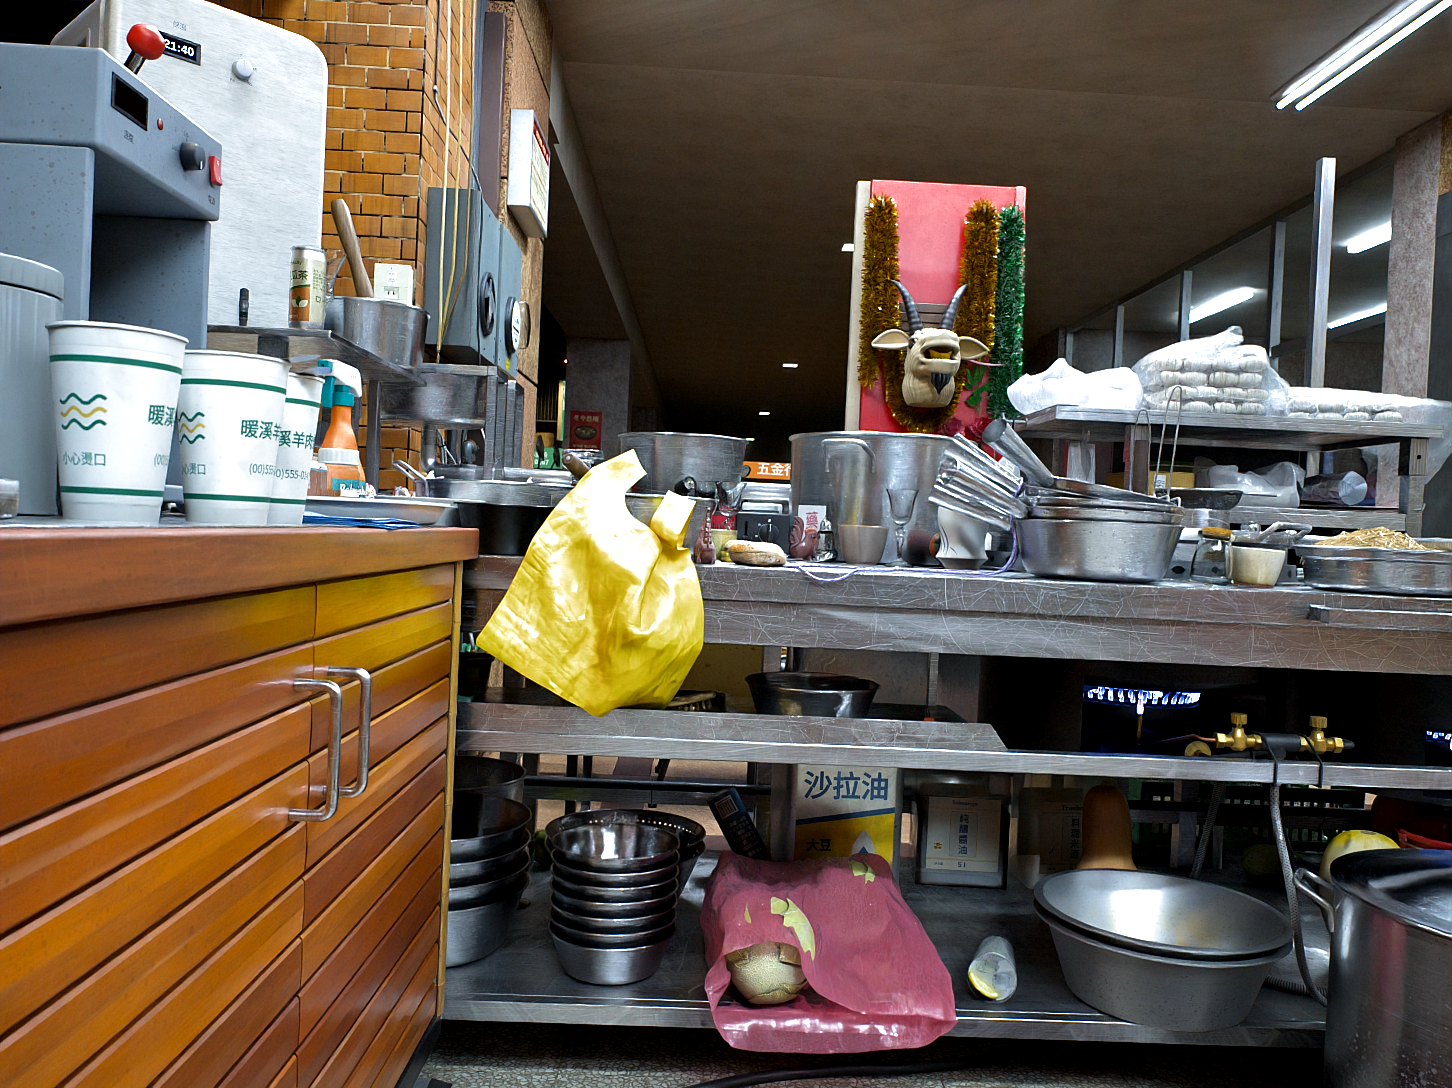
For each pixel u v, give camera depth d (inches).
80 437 29.97
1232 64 190.85
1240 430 107.60
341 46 113.25
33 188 39.09
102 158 40.43
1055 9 174.11
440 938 60.05
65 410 30.01
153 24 69.82
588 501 63.36
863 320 130.83
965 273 130.72
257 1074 34.85
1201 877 95.35
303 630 37.17
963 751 63.96
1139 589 63.83
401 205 113.71
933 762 63.91
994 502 66.02
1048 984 70.73
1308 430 99.17
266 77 75.07
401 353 83.07
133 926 26.61
